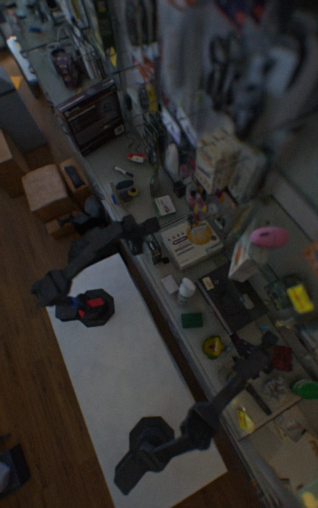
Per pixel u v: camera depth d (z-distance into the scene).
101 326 1.062
